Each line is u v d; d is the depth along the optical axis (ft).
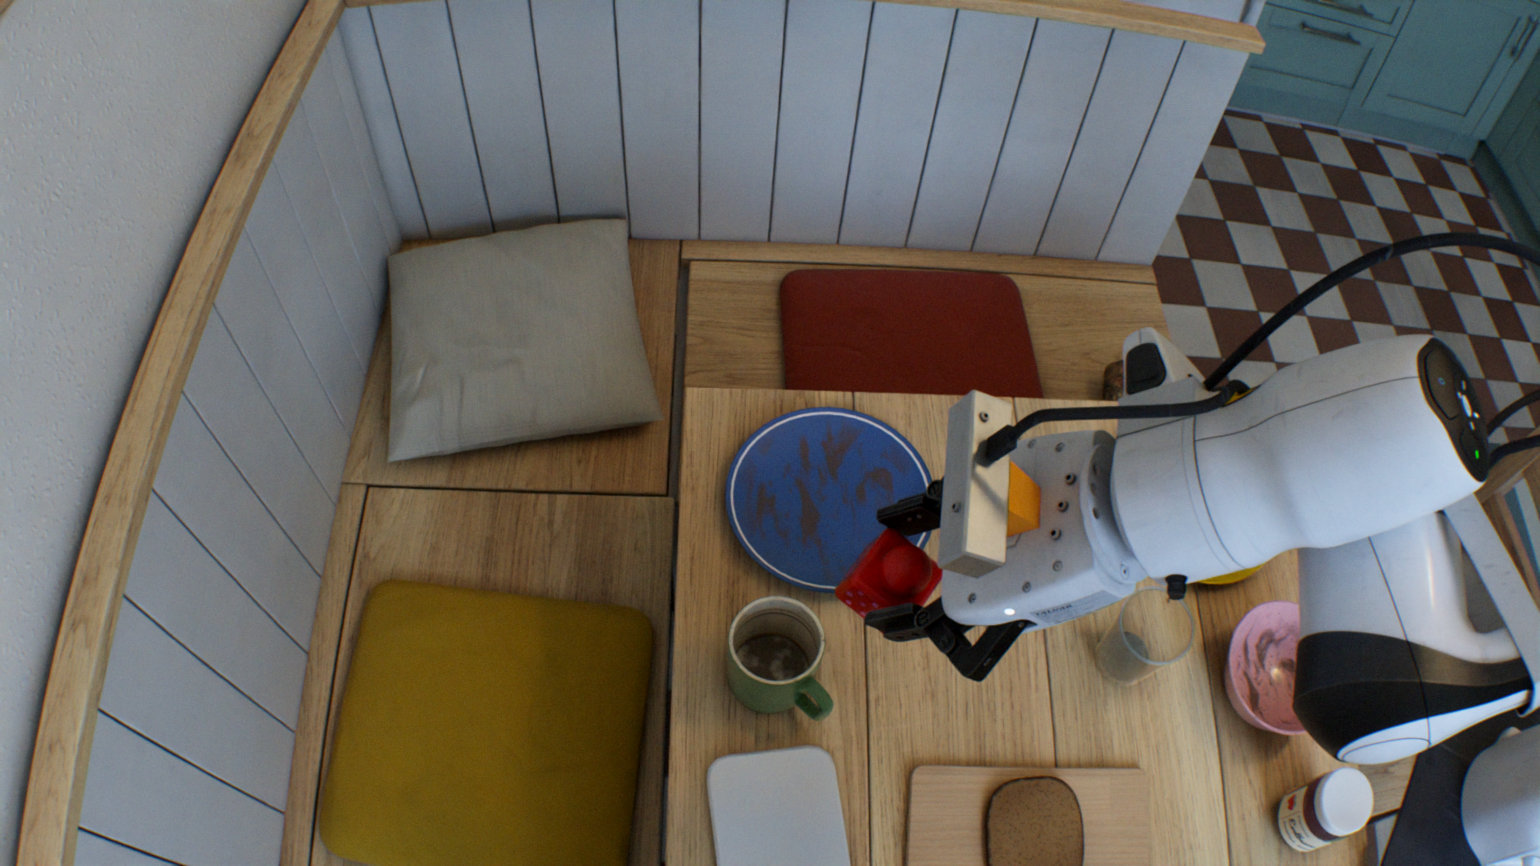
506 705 3.825
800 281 4.994
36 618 2.291
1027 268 5.210
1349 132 8.383
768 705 2.875
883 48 4.130
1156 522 1.424
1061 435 1.695
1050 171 4.706
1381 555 1.301
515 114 4.500
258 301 3.485
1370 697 1.218
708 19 4.030
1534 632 1.111
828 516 3.285
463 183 4.890
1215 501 1.347
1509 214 7.812
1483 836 2.417
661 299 5.044
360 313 4.644
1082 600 1.576
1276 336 6.924
